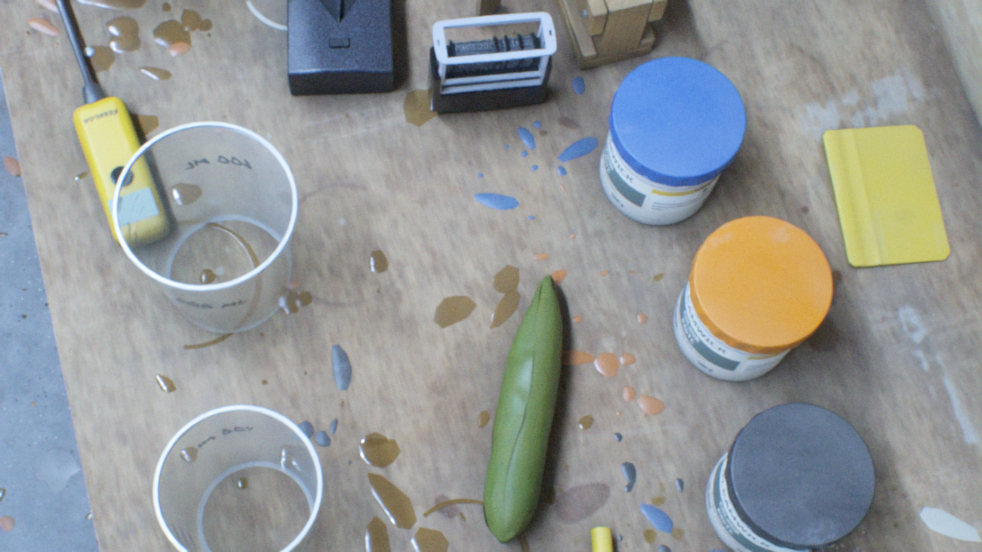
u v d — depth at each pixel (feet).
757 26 3.288
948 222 3.145
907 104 3.238
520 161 3.148
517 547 2.864
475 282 3.048
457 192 3.116
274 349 2.979
